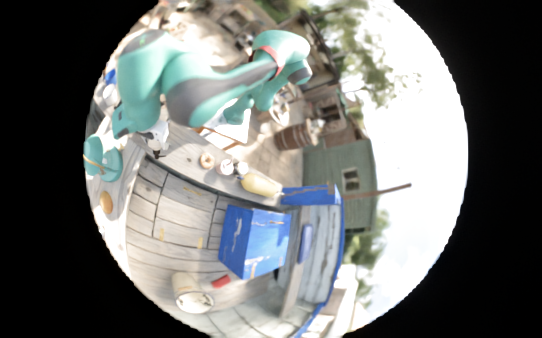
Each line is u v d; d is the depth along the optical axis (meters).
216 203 0.689
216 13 1.084
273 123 2.859
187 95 0.095
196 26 0.959
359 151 2.860
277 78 0.459
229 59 1.845
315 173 3.463
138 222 0.207
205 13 0.995
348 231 2.251
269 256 0.569
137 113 0.078
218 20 1.351
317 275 0.769
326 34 9.397
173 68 0.082
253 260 0.464
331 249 0.902
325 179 3.157
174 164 0.397
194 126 0.140
